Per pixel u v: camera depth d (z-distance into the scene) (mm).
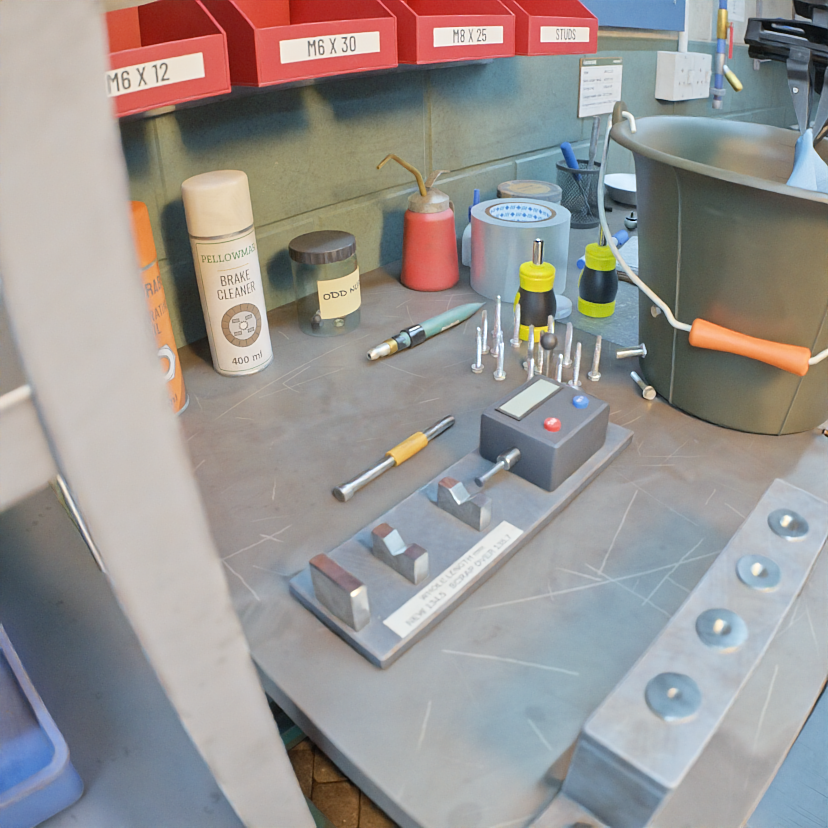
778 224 436
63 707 408
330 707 358
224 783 272
